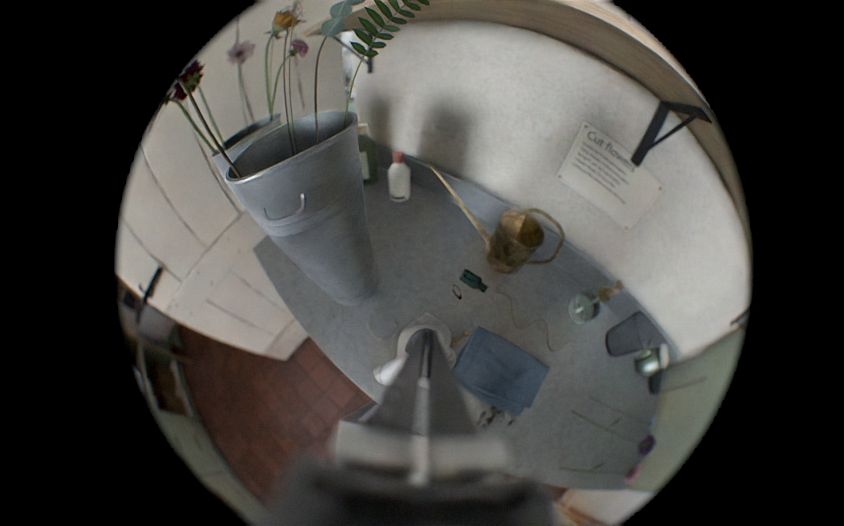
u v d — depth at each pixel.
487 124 0.367
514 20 0.116
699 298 0.170
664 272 0.261
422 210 0.565
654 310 0.329
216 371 0.757
